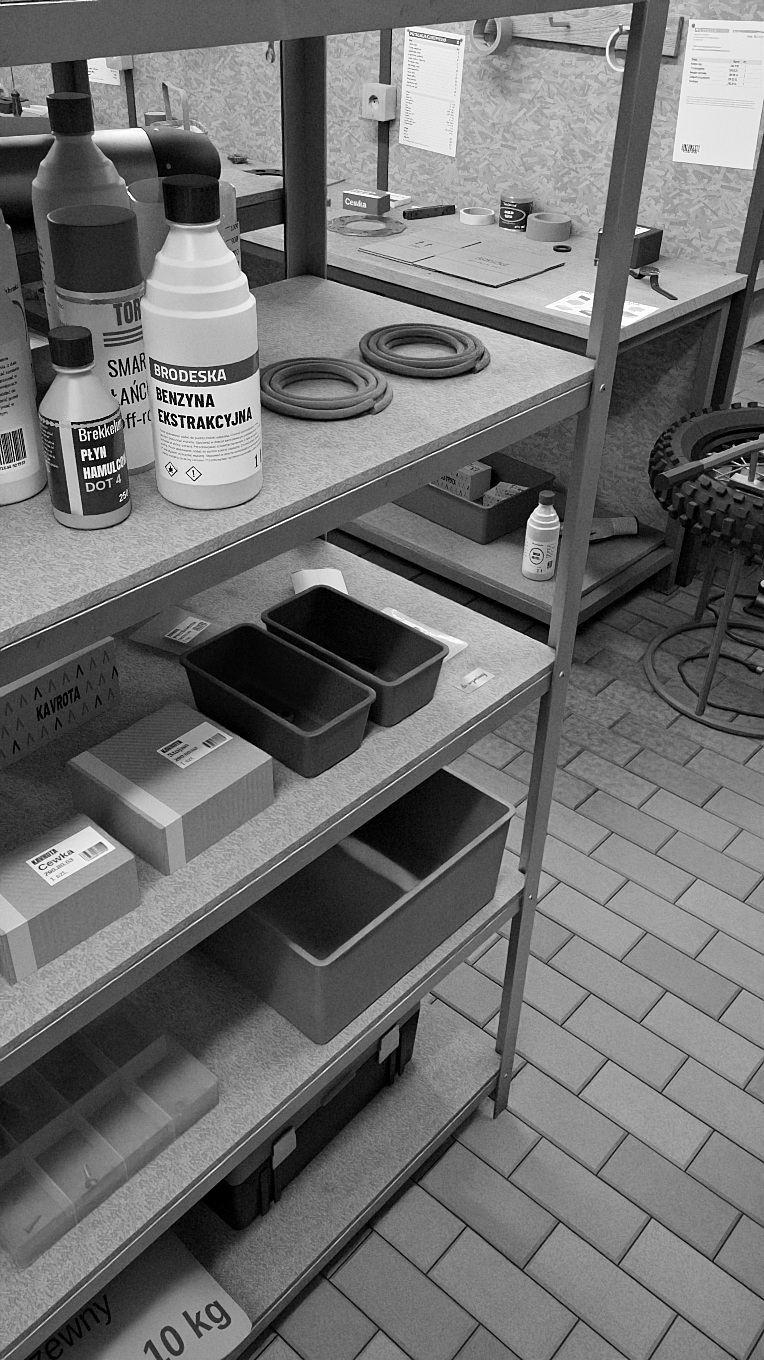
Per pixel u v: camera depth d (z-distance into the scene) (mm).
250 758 1121
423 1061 1834
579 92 2922
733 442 2784
